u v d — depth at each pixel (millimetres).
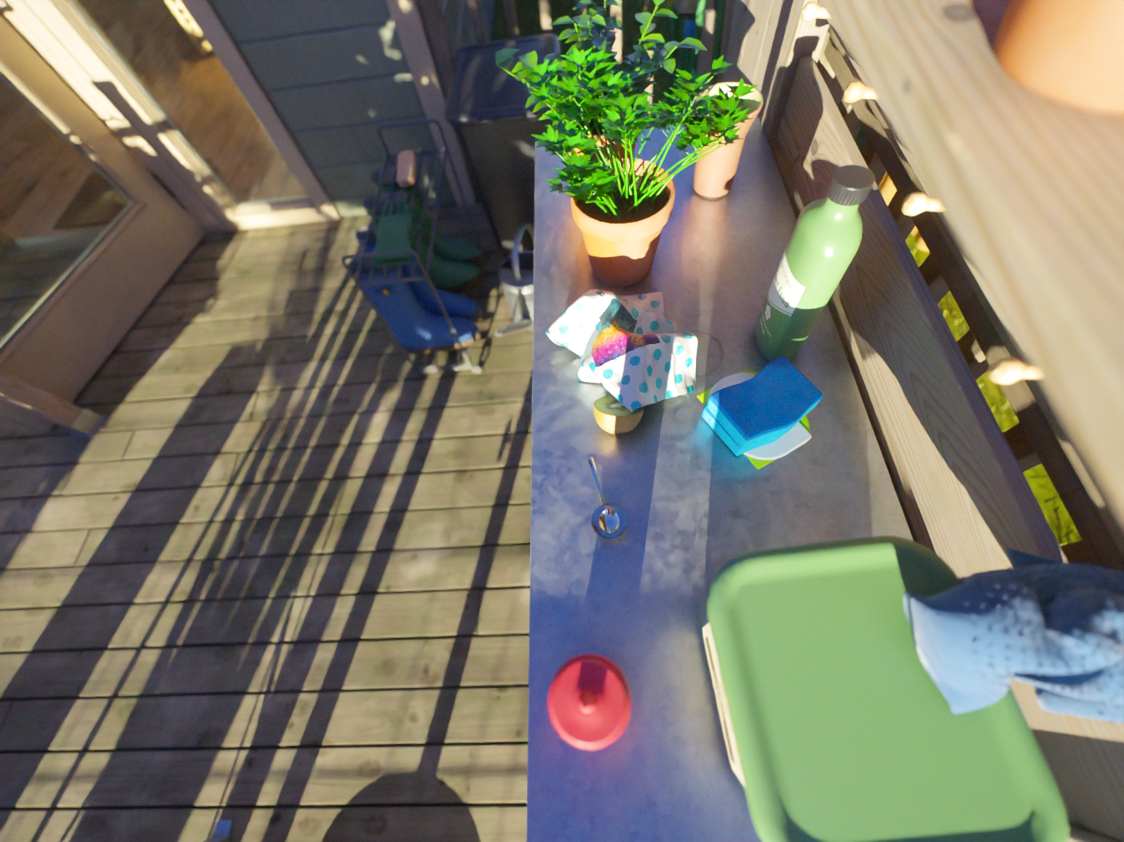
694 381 554
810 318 490
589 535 491
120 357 1852
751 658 296
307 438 1591
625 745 405
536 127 1347
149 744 1209
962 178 179
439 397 1616
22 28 1466
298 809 1115
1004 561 373
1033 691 354
